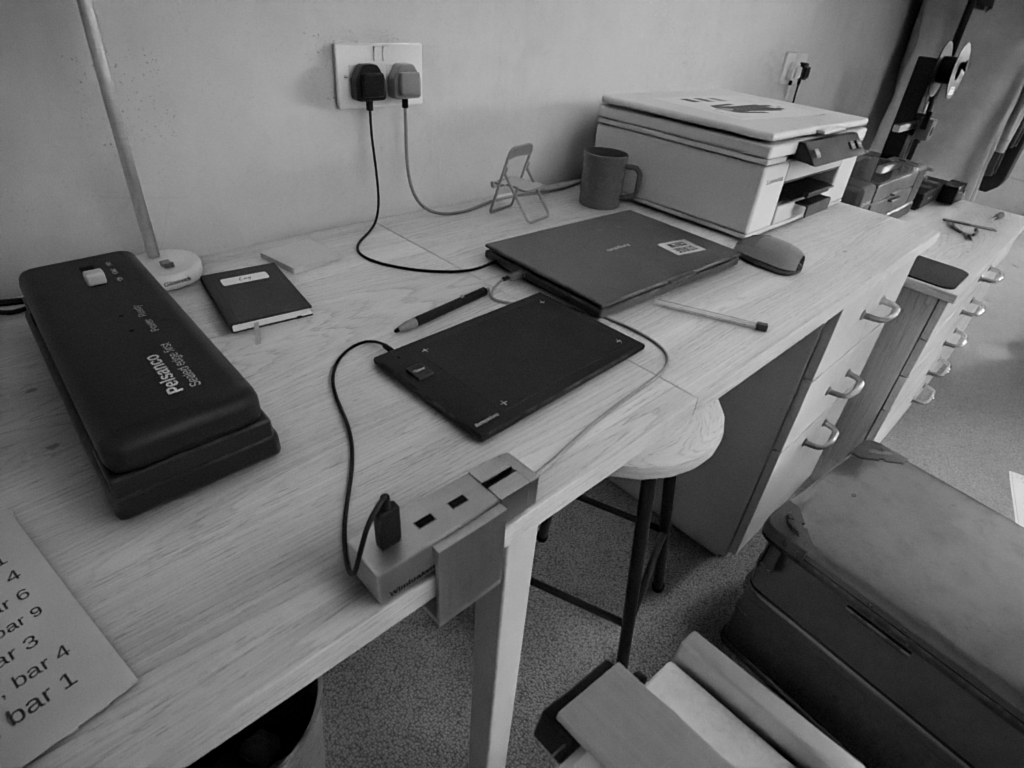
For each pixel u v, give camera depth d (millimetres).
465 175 1044
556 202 1084
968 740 812
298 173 831
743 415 1145
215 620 344
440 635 1136
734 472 1210
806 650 1005
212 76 698
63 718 288
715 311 751
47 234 655
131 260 578
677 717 275
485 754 754
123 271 555
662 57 1271
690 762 255
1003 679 765
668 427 561
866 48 2018
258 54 722
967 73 2028
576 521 1412
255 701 314
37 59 579
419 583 379
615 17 1118
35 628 326
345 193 897
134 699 302
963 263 1360
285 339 613
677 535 1399
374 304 693
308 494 435
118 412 383
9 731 280
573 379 575
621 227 919
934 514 1025
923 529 992
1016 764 765
